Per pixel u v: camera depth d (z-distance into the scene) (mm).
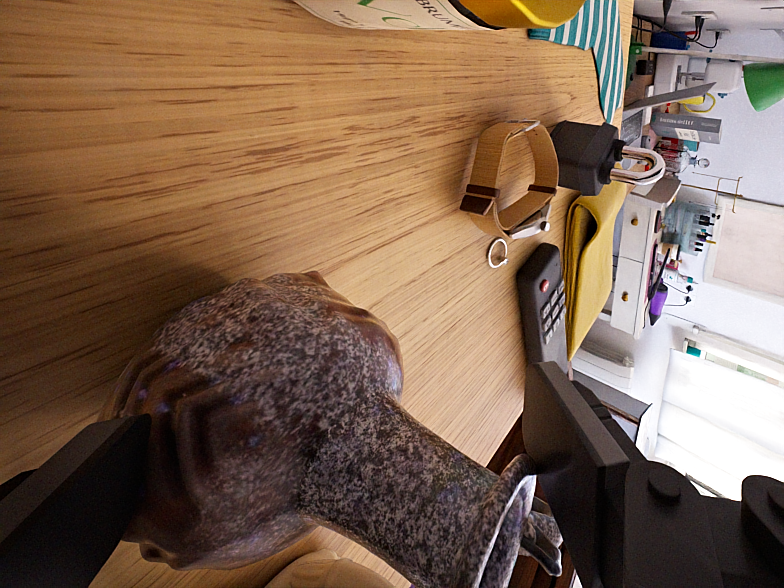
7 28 87
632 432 1670
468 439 286
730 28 1542
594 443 74
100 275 104
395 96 175
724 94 1533
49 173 94
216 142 119
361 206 169
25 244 93
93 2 95
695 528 58
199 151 116
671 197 1463
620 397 1974
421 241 206
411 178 192
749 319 2092
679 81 1393
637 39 1138
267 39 126
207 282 123
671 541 56
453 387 257
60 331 100
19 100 89
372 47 161
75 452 67
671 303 2299
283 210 140
